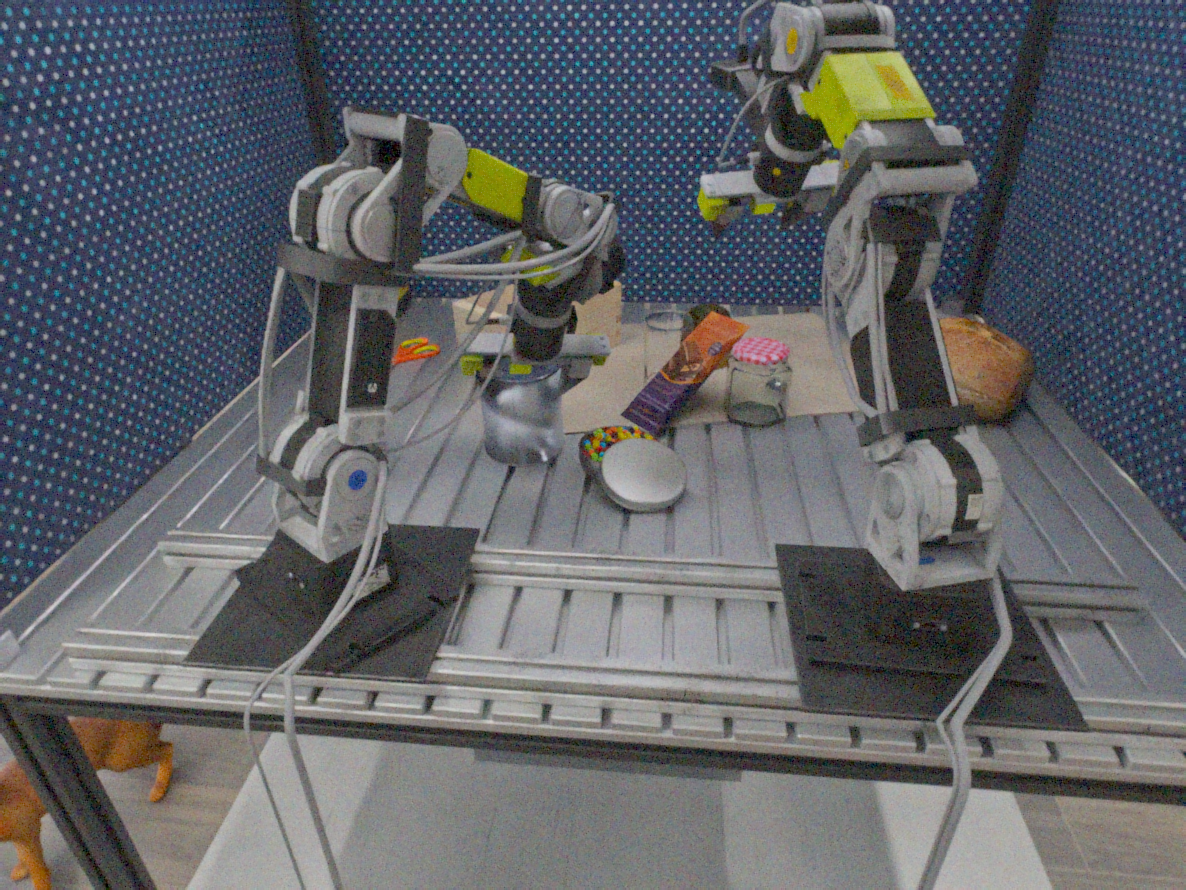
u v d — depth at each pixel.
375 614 0.663
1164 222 0.867
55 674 0.670
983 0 1.156
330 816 1.133
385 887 1.041
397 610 0.667
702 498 0.888
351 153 0.604
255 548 0.772
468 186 0.619
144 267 0.923
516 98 1.295
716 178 0.799
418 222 0.579
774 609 0.744
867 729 0.607
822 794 1.151
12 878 1.289
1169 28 0.872
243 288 1.140
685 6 1.201
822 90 0.635
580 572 0.742
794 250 1.375
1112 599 0.692
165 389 0.971
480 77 1.284
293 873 1.059
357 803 1.150
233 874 1.060
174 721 0.694
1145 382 0.889
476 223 1.411
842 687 0.597
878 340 0.582
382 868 1.064
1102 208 0.992
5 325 0.732
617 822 1.117
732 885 1.036
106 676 0.667
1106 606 0.703
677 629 0.706
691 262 1.405
